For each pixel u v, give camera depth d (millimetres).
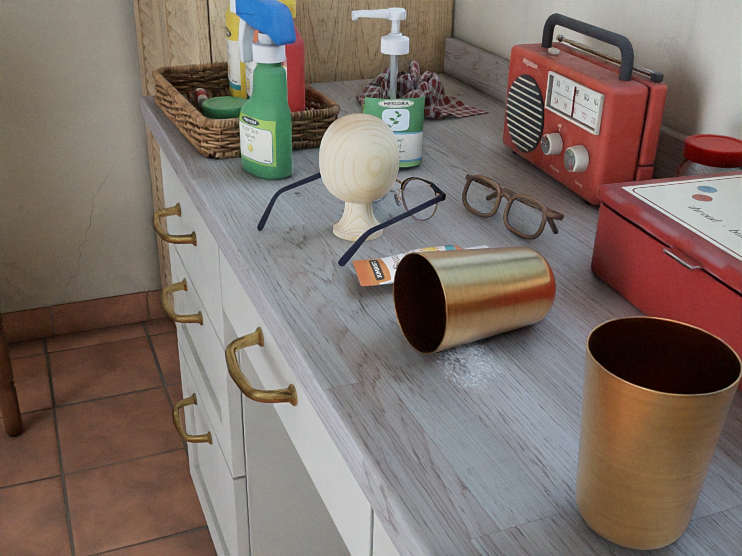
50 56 1928
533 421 581
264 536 1228
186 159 1048
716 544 481
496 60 1319
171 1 1529
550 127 987
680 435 421
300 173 1013
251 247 823
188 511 1643
